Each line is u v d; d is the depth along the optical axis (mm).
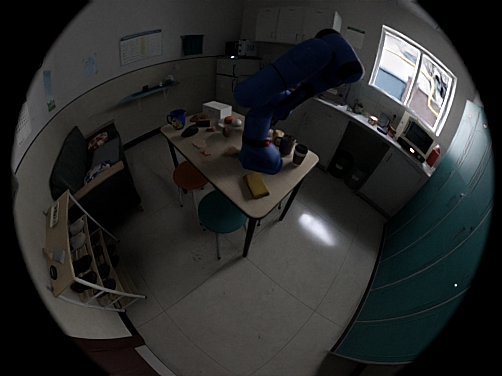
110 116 1349
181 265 975
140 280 798
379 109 1333
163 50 1351
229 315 767
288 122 1881
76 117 867
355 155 1904
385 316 402
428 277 286
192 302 792
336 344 537
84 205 640
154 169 1622
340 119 1380
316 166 1973
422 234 578
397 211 1262
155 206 1292
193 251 1072
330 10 754
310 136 1764
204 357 482
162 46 1292
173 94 1980
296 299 879
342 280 970
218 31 1676
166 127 913
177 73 1785
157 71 1523
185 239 1130
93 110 1067
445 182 473
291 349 576
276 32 1376
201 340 588
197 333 625
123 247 938
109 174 760
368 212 1503
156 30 1025
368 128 1171
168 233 1136
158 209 1276
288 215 1406
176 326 626
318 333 657
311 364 441
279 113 639
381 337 269
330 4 794
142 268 872
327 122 1509
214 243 1147
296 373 389
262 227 1297
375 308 557
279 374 398
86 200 648
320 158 1818
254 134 604
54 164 473
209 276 956
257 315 785
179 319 673
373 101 1340
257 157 668
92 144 1079
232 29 1792
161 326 589
